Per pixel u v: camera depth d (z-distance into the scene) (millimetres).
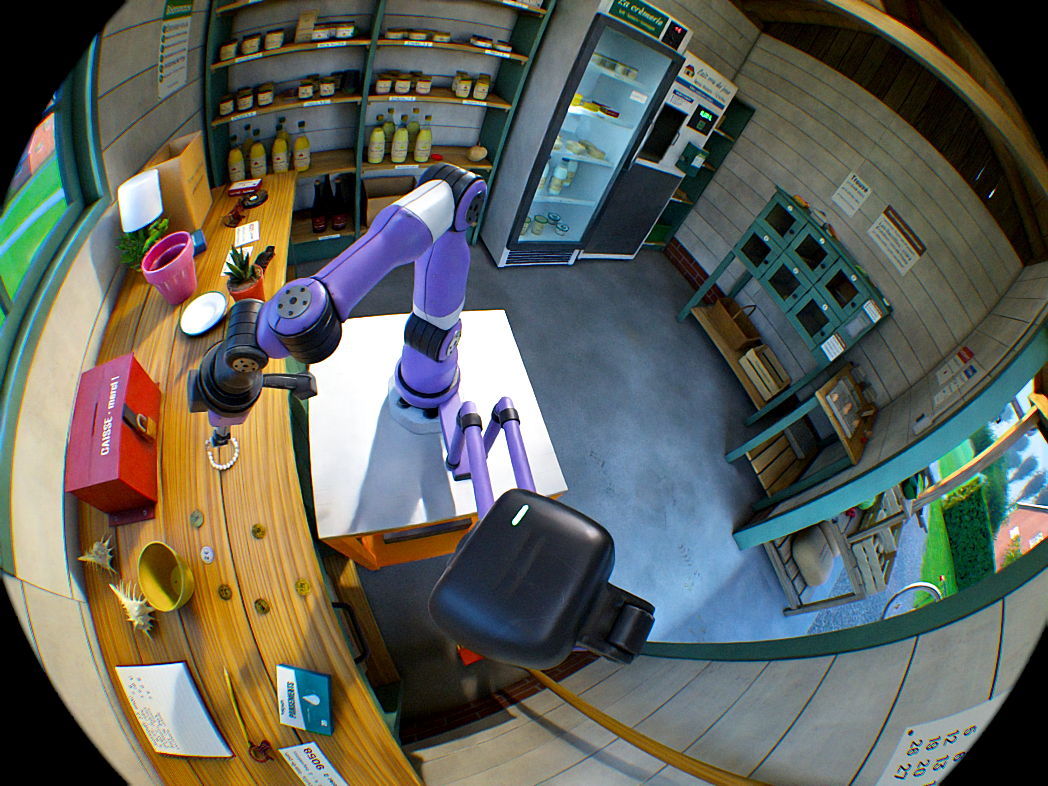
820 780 111
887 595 1844
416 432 634
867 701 182
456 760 541
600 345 2154
